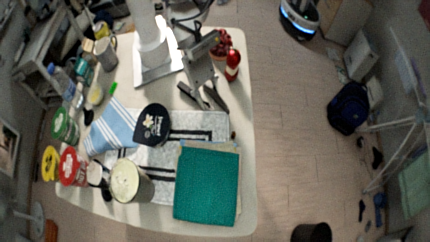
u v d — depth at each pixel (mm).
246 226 410
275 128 1280
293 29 1540
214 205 411
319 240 731
